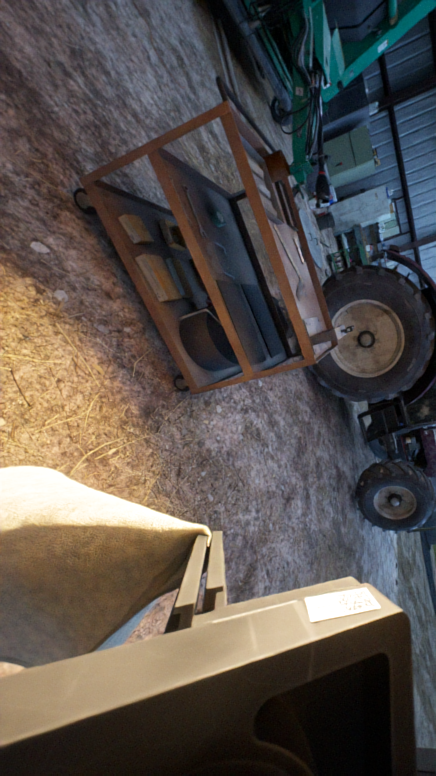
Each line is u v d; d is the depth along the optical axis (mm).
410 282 2761
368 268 2759
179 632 57
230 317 1258
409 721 60
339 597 72
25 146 995
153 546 128
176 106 1921
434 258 8263
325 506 2961
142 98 1618
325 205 5623
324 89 3599
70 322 1014
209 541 124
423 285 8403
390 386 3054
